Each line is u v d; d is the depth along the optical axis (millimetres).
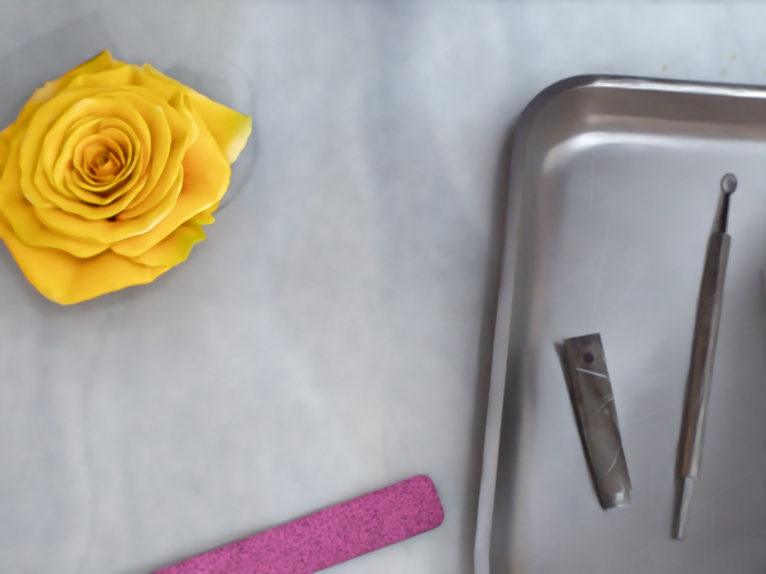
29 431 548
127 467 541
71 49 601
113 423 547
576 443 533
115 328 560
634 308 548
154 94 538
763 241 554
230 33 600
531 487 528
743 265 551
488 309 554
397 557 525
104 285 528
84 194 523
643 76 582
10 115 593
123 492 538
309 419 543
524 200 548
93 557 531
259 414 545
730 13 589
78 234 520
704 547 518
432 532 527
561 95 558
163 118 532
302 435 542
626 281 552
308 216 571
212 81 593
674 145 569
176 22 603
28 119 548
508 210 543
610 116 569
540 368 543
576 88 558
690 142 569
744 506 522
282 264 565
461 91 585
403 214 569
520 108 581
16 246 534
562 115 565
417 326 553
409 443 538
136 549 531
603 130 571
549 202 563
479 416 540
